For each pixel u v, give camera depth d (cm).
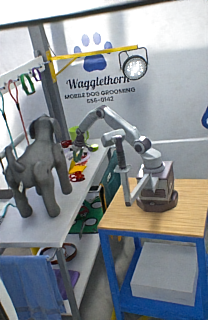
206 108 277.6
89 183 219.5
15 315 111.6
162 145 298.2
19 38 292.3
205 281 182.4
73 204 198.9
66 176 205.7
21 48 294.7
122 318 217.4
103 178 230.3
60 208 192.8
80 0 47.7
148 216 190.8
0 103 316.2
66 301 202.7
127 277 231.4
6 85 211.0
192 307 203.8
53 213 187.9
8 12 50.5
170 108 283.6
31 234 179.6
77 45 283.1
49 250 245.9
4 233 184.8
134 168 314.0
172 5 258.3
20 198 187.1
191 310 202.2
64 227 180.1
